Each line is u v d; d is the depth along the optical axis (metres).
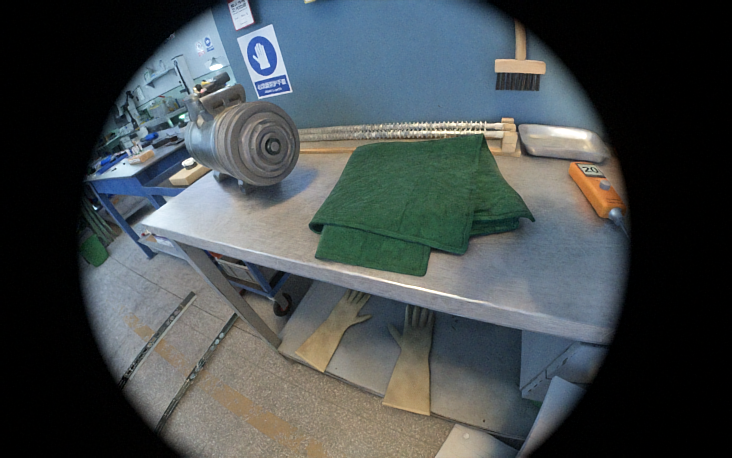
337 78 0.553
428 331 0.870
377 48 0.474
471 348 0.802
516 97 0.433
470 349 0.800
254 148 0.350
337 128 0.581
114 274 1.888
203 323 1.322
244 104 0.353
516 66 0.367
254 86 0.651
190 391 1.029
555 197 0.305
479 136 0.374
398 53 0.466
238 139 0.342
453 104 0.494
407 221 0.282
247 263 0.952
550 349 0.313
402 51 0.461
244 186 0.467
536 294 0.212
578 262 0.225
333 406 0.904
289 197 0.440
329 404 0.912
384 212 0.297
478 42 0.396
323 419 0.873
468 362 0.770
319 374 1.009
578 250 0.236
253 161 0.358
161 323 1.374
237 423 0.901
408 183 0.335
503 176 0.363
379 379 0.789
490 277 0.237
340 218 0.306
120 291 1.690
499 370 0.728
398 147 0.421
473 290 0.230
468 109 0.489
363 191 0.343
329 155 0.553
